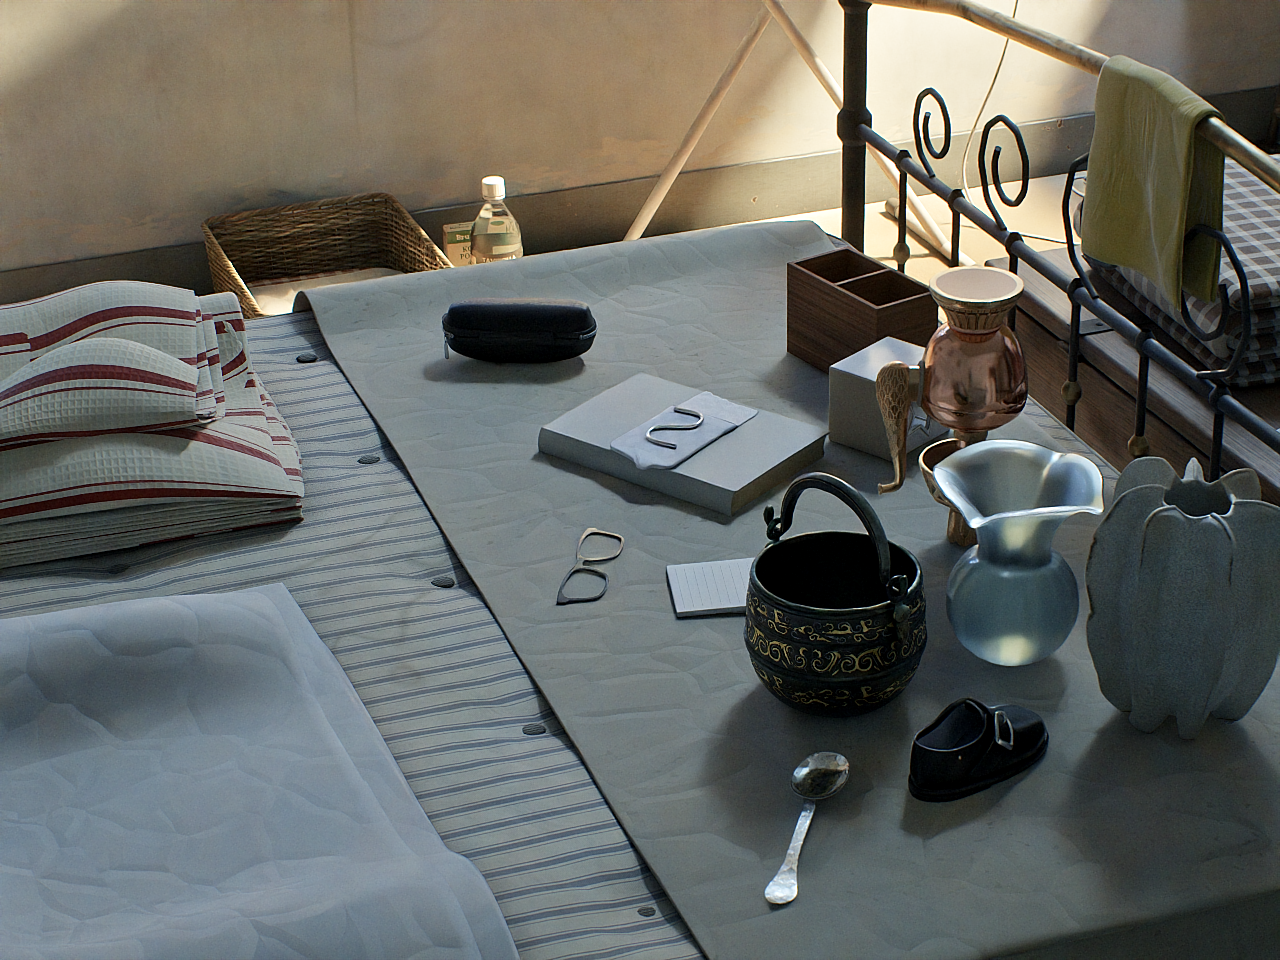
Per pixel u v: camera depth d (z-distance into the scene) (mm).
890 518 2439
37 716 2106
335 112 4372
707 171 4642
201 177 4340
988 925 1873
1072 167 2601
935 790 2016
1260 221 2821
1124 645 2081
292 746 2089
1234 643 2042
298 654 2215
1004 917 1880
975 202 4776
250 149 4348
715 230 3038
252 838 1976
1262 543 2026
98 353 2470
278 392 2725
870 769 2063
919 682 2178
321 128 4375
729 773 2062
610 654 2230
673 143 4606
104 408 2436
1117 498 2101
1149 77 2414
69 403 2430
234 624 2180
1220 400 2399
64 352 2473
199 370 2518
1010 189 4831
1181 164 2368
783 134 4671
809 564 2192
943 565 2356
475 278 2933
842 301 2666
